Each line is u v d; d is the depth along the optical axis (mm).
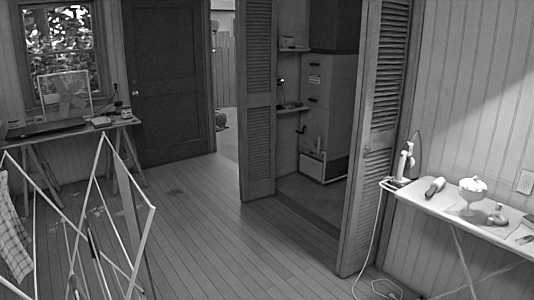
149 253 2376
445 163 1686
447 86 1586
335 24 2933
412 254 1982
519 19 1221
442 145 1680
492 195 1496
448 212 1376
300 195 3285
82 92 3094
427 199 1494
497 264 1521
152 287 1304
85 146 3434
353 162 1855
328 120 3211
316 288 2073
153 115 3715
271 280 2145
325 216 2913
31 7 2747
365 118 1726
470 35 1423
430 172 1774
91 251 1456
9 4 2545
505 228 1235
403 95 1831
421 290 1967
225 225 2766
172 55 3632
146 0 3245
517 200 1392
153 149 3832
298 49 3028
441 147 1687
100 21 3119
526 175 1334
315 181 3577
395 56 1707
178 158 4077
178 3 3466
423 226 1878
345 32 3021
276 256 2387
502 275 1503
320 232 2679
